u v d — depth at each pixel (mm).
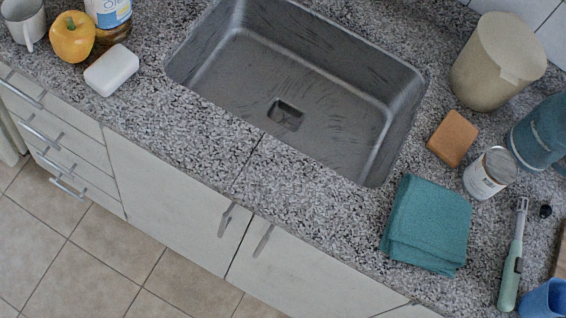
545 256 868
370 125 1130
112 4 772
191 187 978
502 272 836
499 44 841
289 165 842
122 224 1618
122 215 1478
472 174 862
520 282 835
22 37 813
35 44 843
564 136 813
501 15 886
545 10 887
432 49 1021
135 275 1557
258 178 821
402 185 852
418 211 829
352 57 1090
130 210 1376
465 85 936
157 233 1437
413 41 1019
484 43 844
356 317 1178
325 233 804
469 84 925
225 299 1584
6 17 804
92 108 814
